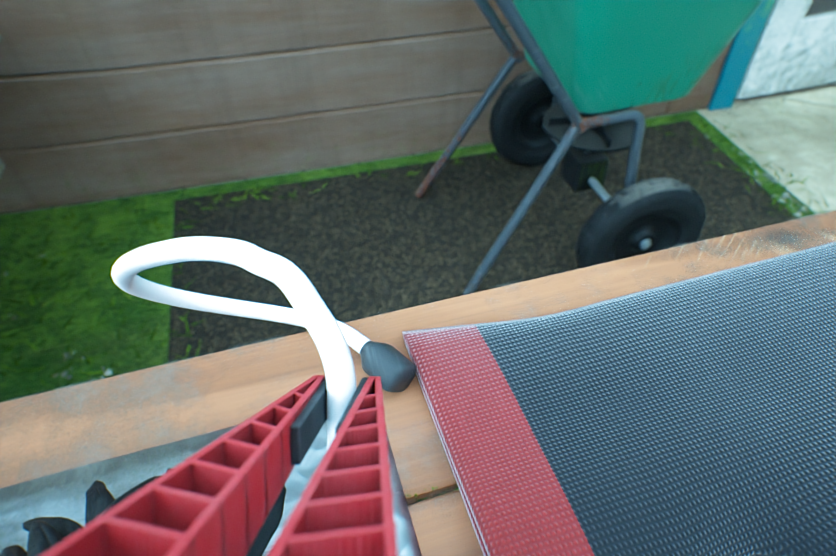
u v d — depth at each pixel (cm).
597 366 24.9
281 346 26.9
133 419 24.3
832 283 28.3
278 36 125.1
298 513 9.1
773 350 25.6
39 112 123.5
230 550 9.8
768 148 156.4
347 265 125.5
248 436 12.7
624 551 19.8
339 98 138.2
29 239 130.9
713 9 90.0
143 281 23.2
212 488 10.7
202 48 122.8
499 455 22.0
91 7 113.2
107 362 107.8
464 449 22.2
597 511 20.6
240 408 24.6
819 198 141.6
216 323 114.2
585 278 29.9
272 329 113.2
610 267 30.5
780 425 23.1
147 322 114.4
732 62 159.6
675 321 26.7
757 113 168.6
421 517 21.5
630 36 89.5
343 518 9.6
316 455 23.1
